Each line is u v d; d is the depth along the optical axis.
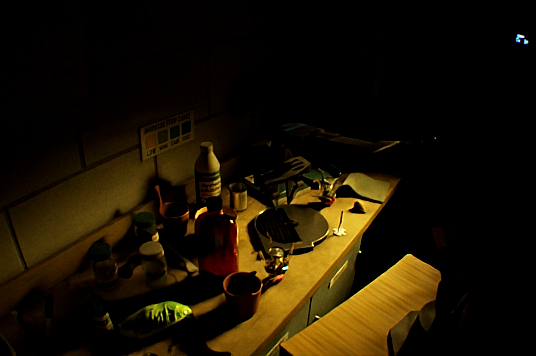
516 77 2.610
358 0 1.882
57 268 0.824
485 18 2.498
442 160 3.262
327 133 0.835
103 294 0.820
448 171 3.263
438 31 2.861
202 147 1.074
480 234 2.616
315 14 1.555
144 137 0.994
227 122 1.278
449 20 2.768
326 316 0.835
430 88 3.094
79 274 0.871
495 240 2.541
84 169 0.862
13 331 0.673
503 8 2.455
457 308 0.654
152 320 0.701
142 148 0.998
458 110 3.017
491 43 2.634
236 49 1.208
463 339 0.653
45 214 0.791
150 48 0.924
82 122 0.820
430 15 2.845
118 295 0.823
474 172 3.118
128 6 0.823
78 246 0.869
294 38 1.472
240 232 1.068
